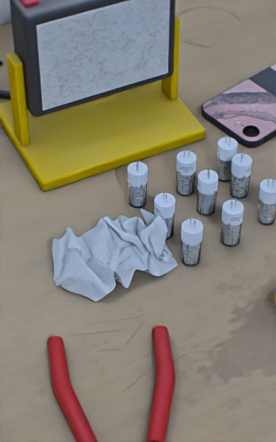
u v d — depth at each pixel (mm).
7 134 900
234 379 709
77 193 847
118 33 821
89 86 844
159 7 822
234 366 717
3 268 786
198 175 806
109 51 829
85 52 818
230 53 991
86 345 732
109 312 754
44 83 820
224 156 834
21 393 701
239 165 814
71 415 673
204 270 784
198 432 677
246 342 733
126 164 873
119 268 780
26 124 856
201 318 749
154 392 691
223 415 687
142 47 843
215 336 737
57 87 829
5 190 850
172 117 900
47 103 835
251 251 798
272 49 996
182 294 766
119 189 850
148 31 834
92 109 908
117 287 772
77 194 846
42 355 725
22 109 843
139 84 872
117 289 770
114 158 861
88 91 847
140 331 741
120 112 905
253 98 926
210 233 812
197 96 941
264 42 1005
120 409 691
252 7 1052
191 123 893
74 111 906
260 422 682
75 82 834
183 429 679
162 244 777
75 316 751
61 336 738
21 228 818
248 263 789
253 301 761
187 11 1046
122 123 894
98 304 759
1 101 937
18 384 707
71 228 817
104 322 747
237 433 676
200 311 754
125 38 828
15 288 771
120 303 760
